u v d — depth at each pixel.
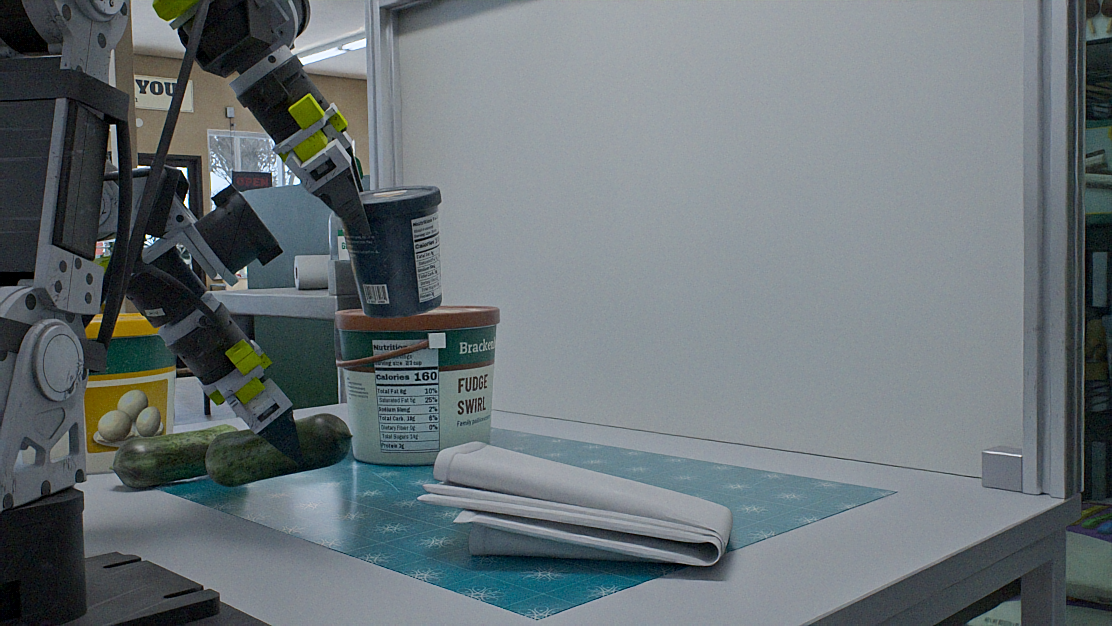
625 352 1.395
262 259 0.938
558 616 0.680
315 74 12.616
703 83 1.279
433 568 0.787
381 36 1.694
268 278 4.890
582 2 1.418
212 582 0.768
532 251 1.515
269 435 0.908
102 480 1.138
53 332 0.558
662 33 1.321
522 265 1.532
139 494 1.065
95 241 0.606
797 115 1.187
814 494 0.998
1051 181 0.953
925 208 1.083
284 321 4.797
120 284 0.617
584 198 1.435
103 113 0.624
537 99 1.491
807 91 1.176
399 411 1.164
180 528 0.926
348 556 0.827
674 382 1.337
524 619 0.675
